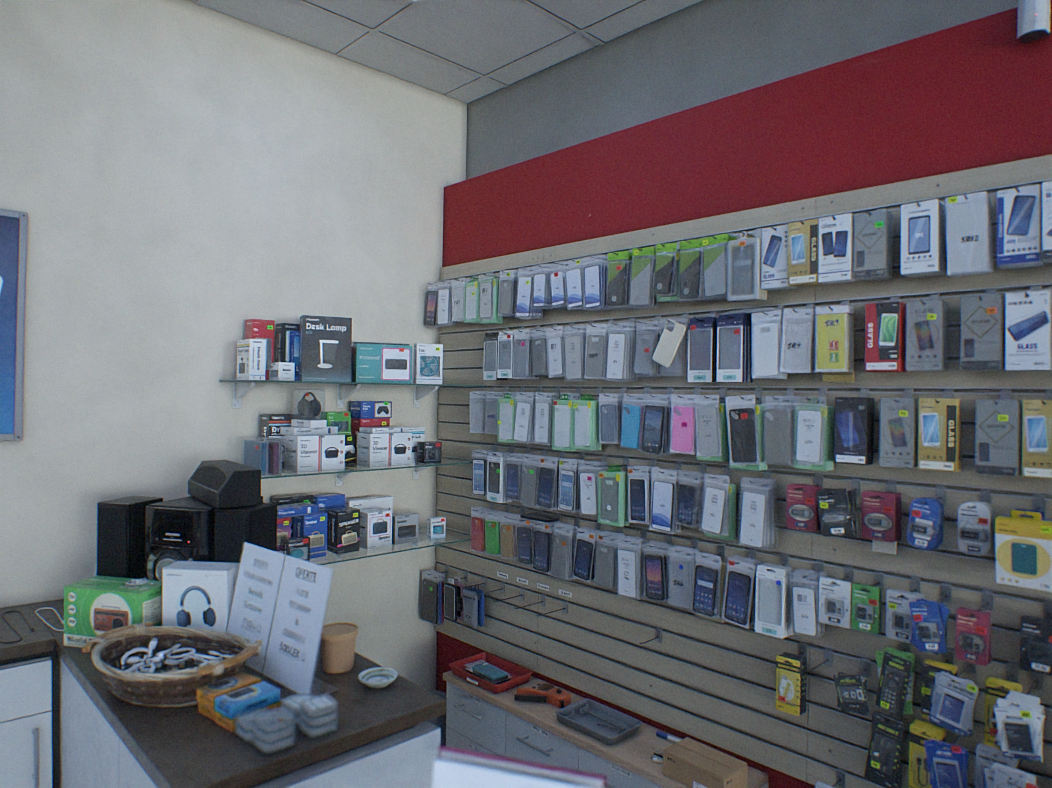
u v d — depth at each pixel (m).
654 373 2.499
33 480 2.323
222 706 1.493
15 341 2.281
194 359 2.686
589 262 2.783
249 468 2.157
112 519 2.135
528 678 2.926
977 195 1.742
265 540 2.132
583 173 2.843
